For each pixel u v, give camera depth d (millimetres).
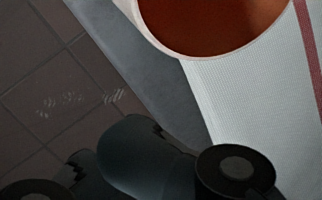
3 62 1343
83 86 1462
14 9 1293
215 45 248
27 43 1345
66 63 1411
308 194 457
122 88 1513
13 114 1421
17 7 1293
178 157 95
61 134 1505
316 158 436
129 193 99
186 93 357
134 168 96
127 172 97
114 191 114
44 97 1432
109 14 309
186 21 268
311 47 374
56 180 115
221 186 89
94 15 306
